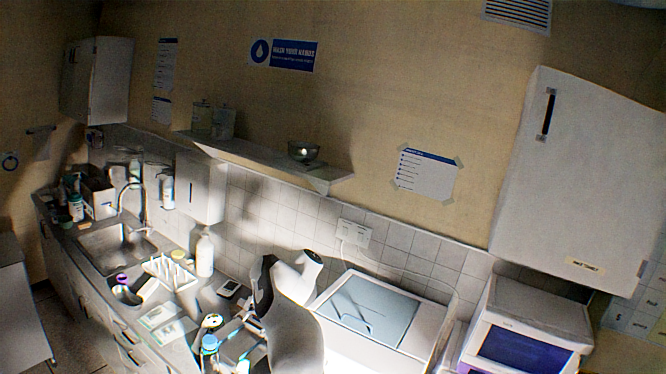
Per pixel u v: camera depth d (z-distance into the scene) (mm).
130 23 1810
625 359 838
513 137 968
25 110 1706
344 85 1207
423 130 1104
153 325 1212
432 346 894
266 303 651
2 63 1463
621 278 605
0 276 1167
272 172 1438
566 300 853
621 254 601
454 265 1127
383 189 1212
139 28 1761
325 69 1230
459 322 1109
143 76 1793
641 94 714
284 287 812
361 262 1302
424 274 1187
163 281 1503
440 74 1040
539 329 712
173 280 1532
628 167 568
